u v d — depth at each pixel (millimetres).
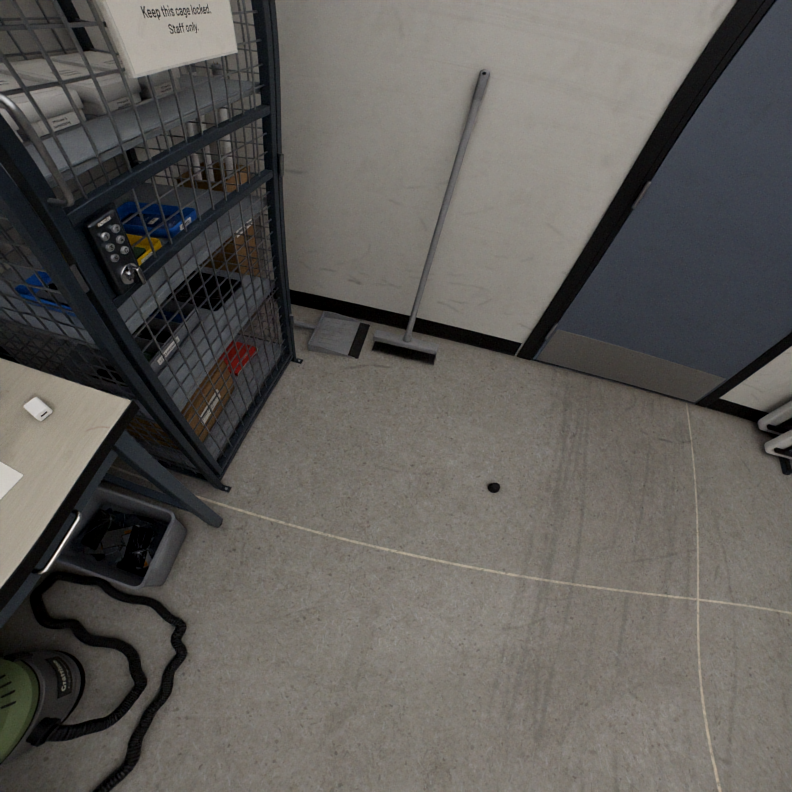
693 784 999
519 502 1546
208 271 1364
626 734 1054
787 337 1452
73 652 1000
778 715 1131
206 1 518
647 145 1011
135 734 892
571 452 1713
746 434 1914
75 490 527
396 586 1301
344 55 974
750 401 1864
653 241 1287
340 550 1353
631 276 1440
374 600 1262
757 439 1904
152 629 1083
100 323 616
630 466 1706
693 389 1885
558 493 1589
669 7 753
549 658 1190
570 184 1202
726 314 1455
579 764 995
